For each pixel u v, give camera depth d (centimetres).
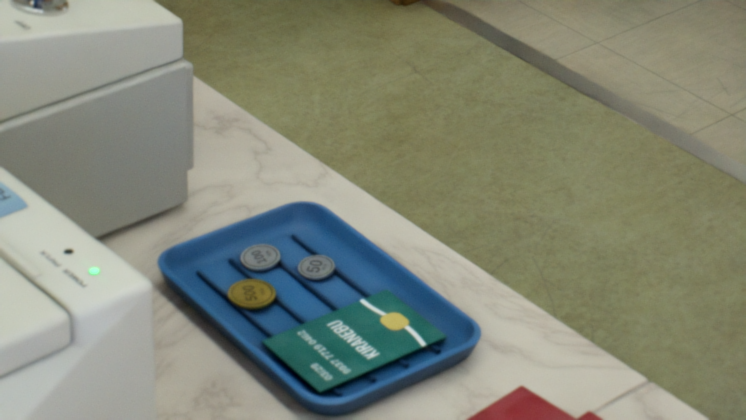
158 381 103.0
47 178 109.1
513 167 299.0
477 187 293.4
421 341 106.3
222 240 113.3
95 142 110.6
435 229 282.8
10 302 88.4
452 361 104.7
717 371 256.4
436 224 284.0
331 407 100.1
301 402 101.0
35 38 105.6
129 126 111.9
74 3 111.1
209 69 320.4
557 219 286.9
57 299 89.7
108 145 111.4
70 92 108.6
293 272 111.8
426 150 302.0
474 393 103.8
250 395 102.5
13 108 106.2
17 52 105.0
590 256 278.9
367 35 333.9
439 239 280.6
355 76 321.2
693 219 288.8
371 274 112.3
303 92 315.6
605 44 335.9
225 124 126.9
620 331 263.3
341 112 310.7
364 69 323.4
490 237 281.8
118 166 112.5
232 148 124.3
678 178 298.8
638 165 301.5
